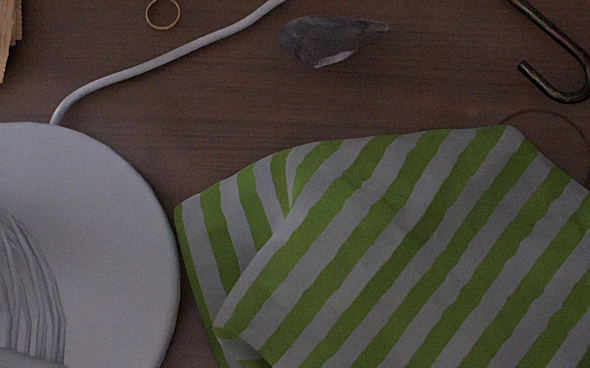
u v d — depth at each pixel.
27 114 0.480
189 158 0.468
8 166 0.445
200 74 0.482
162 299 0.429
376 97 0.473
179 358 0.436
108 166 0.450
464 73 0.475
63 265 0.419
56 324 0.223
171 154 0.469
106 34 0.492
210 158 0.467
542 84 0.465
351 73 0.478
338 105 0.473
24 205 0.430
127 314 0.422
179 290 0.441
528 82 0.472
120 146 0.472
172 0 0.493
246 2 0.495
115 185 0.445
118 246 0.431
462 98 0.471
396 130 0.467
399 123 0.468
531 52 0.477
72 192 0.438
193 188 0.463
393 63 0.479
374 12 0.489
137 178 0.450
